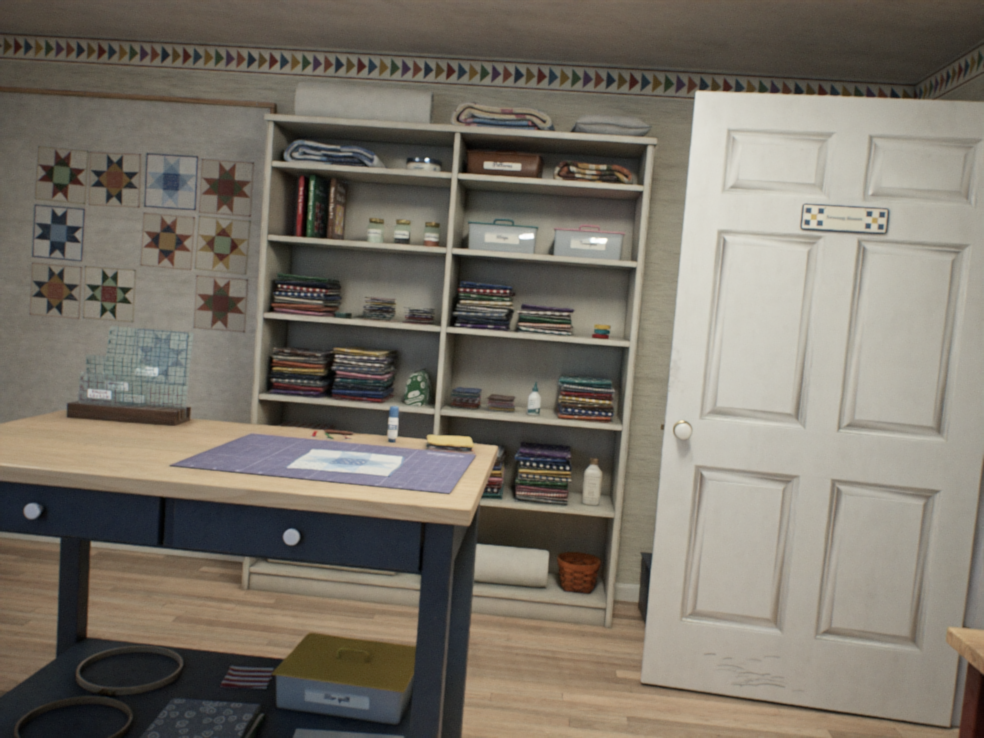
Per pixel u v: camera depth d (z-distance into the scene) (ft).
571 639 10.982
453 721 7.735
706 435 9.482
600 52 11.570
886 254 9.067
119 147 12.641
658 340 12.308
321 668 7.138
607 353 12.301
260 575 11.849
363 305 12.530
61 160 12.719
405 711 7.160
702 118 9.271
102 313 12.839
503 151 11.635
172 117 12.546
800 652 9.464
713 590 9.585
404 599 11.711
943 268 8.974
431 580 5.629
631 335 11.164
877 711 9.368
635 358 12.353
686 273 9.404
